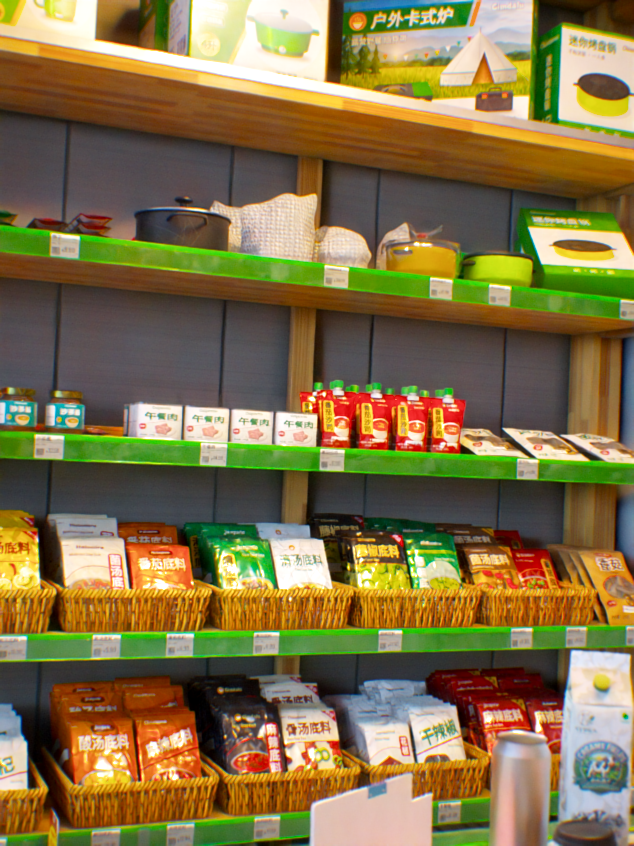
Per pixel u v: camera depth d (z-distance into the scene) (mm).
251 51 2460
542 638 2714
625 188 3118
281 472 2956
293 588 2542
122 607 2335
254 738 2527
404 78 2826
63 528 2521
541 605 2721
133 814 2341
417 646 2587
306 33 2513
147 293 2825
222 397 2899
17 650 2247
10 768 2319
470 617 2648
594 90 2811
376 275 2556
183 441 2382
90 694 2558
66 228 2502
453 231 3157
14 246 2254
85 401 2764
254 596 2437
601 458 2839
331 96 2522
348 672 3023
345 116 2581
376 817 1231
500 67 2752
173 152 2854
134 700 2564
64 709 2515
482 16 2771
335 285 2516
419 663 3104
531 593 2701
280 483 2955
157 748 2451
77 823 2327
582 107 2798
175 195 2855
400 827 1266
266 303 2892
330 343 3012
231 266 2426
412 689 2877
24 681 2703
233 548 2544
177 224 2417
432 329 3129
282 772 2462
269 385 2946
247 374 2923
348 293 2653
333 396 2559
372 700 2845
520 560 2893
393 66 2836
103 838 2308
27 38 2267
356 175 3046
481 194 3193
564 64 2781
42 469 2723
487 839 1482
